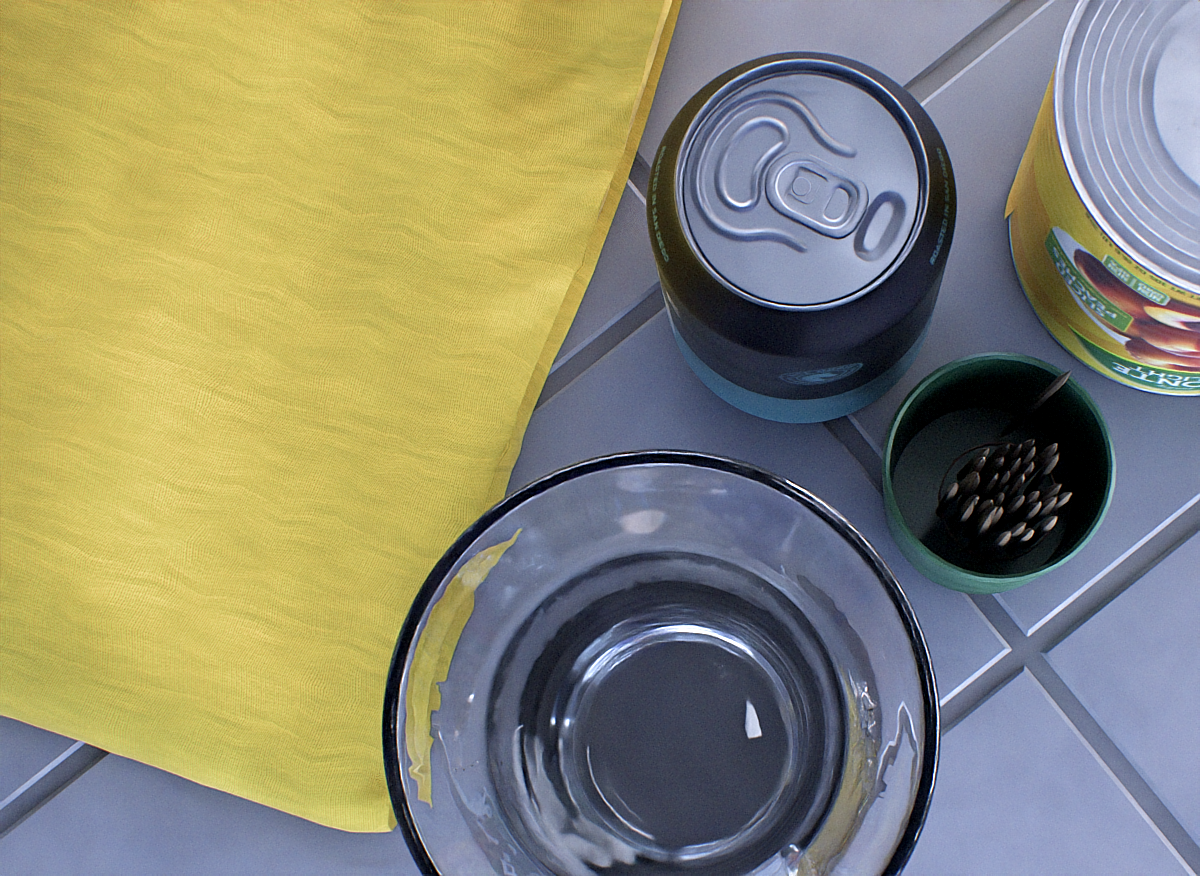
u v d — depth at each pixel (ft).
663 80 1.958
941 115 1.946
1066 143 1.604
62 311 1.895
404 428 1.891
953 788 1.893
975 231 1.936
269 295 1.911
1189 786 1.886
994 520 1.739
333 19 1.937
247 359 1.900
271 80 1.932
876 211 1.603
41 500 1.855
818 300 1.598
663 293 1.768
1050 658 1.901
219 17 1.935
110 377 1.875
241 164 1.924
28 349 1.890
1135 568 1.908
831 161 1.605
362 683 1.863
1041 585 1.906
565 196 1.901
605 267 1.945
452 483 1.870
